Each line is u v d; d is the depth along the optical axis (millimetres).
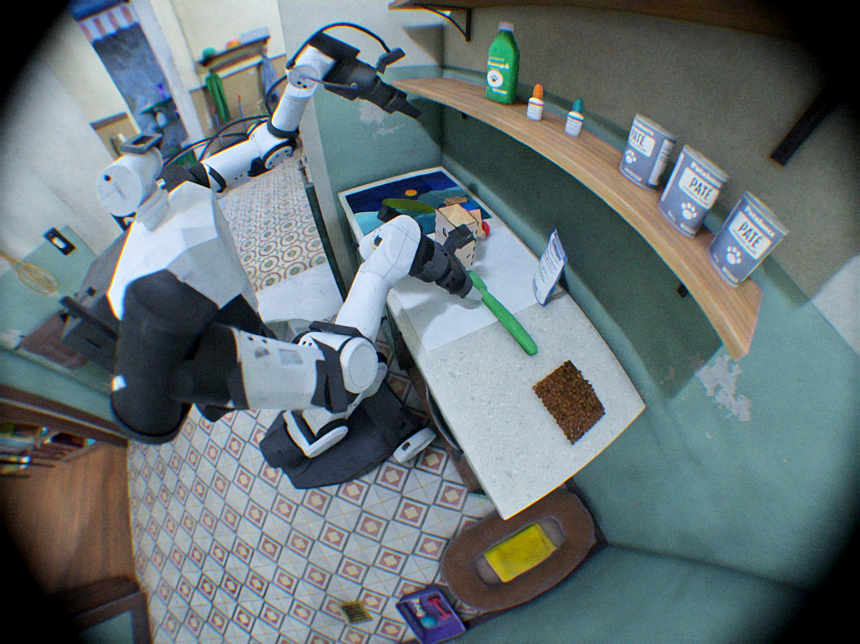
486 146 802
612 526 749
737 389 273
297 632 572
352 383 368
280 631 557
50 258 344
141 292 135
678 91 203
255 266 1860
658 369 497
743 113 134
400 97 412
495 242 850
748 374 248
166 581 547
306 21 411
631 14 174
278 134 466
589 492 899
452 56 661
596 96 361
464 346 657
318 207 1054
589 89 364
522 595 655
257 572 744
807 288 131
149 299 140
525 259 813
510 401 583
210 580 637
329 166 925
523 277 773
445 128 963
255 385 250
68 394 594
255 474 1076
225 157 414
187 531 772
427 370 625
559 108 469
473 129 813
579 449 512
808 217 110
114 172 123
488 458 516
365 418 1131
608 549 734
